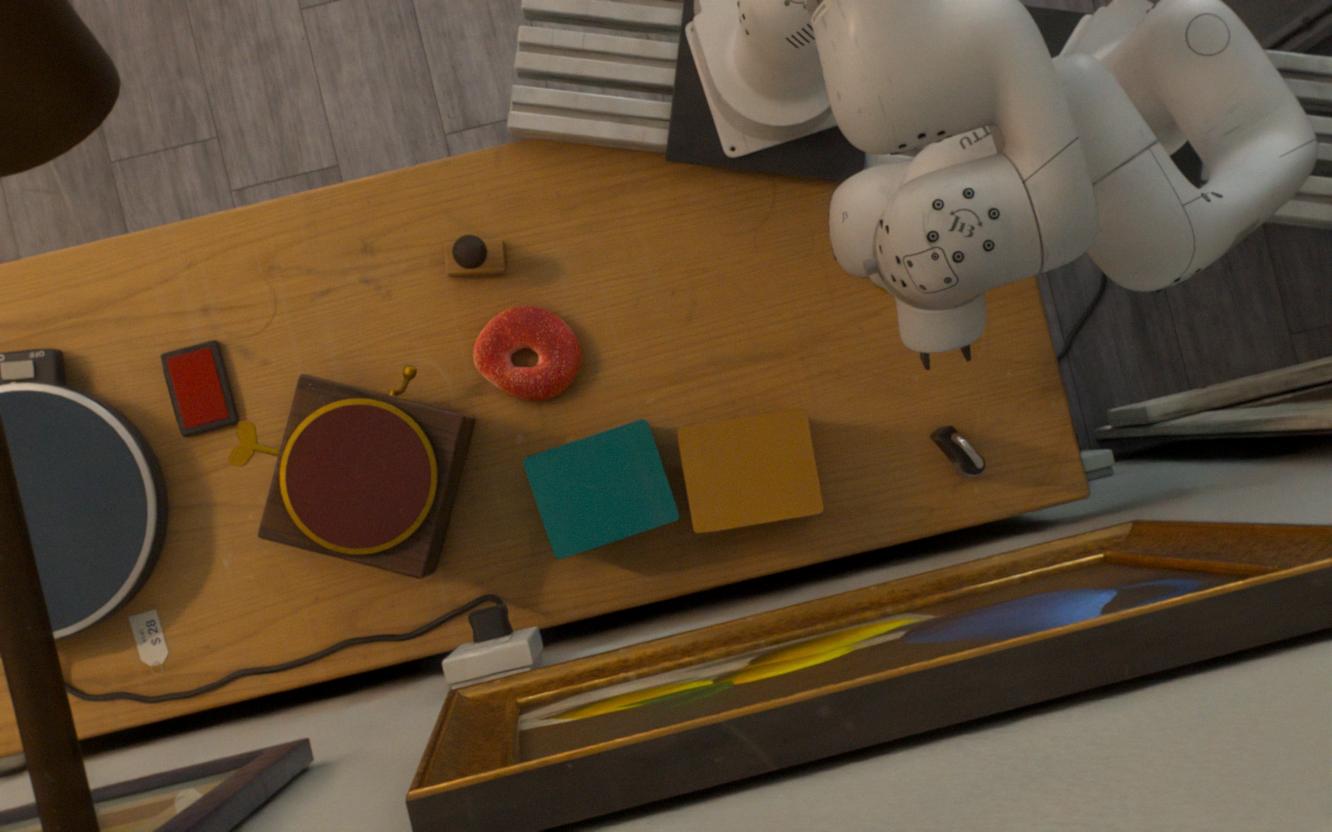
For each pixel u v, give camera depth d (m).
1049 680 0.740
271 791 1.029
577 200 1.581
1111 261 1.140
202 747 1.443
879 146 0.991
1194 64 1.257
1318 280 2.441
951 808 0.613
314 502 1.471
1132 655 0.743
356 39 2.448
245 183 2.444
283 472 1.472
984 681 0.737
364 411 1.473
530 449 1.576
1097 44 1.462
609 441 1.492
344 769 1.097
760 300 1.579
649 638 1.461
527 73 1.567
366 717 1.372
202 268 1.580
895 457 1.576
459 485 1.576
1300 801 0.518
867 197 1.263
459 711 1.017
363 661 1.573
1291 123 1.252
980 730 0.739
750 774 0.727
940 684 0.736
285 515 1.483
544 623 1.573
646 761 0.724
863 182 1.273
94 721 1.572
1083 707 0.735
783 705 0.730
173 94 2.446
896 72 0.965
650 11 1.544
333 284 1.579
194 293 1.579
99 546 1.523
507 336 1.555
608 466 1.491
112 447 1.524
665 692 0.981
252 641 1.573
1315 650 0.739
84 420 1.525
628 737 0.725
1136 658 0.743
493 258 1.560
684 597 1.796
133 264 1.580
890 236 0.984
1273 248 2.442
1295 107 1.261
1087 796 0.584
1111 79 1.134
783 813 0.669
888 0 0.965
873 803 0.650
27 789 1.442
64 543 1.523
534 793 0.719
